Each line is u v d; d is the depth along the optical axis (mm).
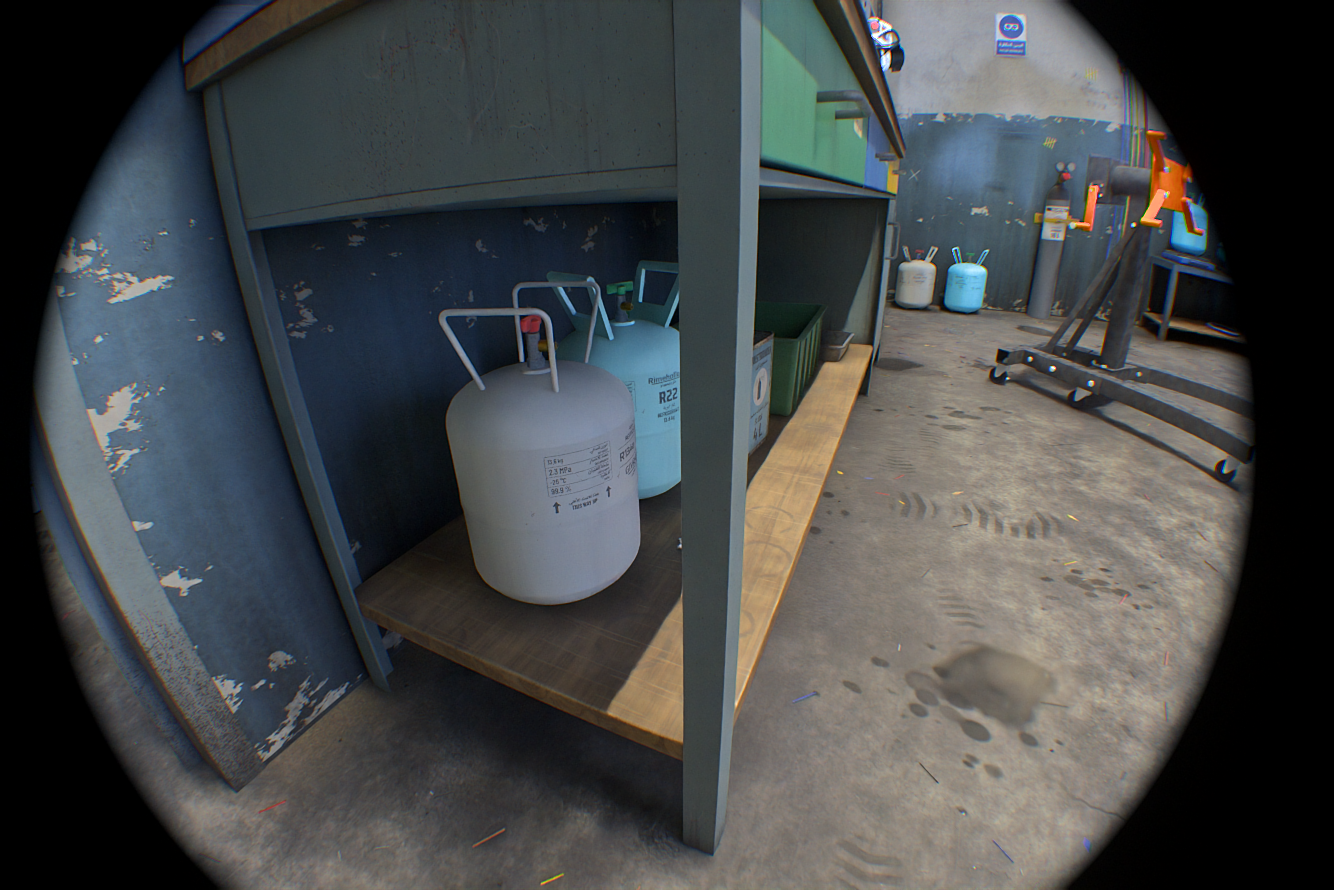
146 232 484
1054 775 625
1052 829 557
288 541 698
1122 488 1282
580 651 653
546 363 672
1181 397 1876
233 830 591
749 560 805
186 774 657
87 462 463
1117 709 699
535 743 739
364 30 370
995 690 768
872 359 1915
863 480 1400
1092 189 1614
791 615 957
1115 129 2684
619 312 887
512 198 389
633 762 708
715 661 455
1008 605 937
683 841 602
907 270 3361
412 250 813
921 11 2927
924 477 1399
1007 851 546
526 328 620
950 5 2838
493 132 358
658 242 1579
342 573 722
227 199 525
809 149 452
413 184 407
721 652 447
